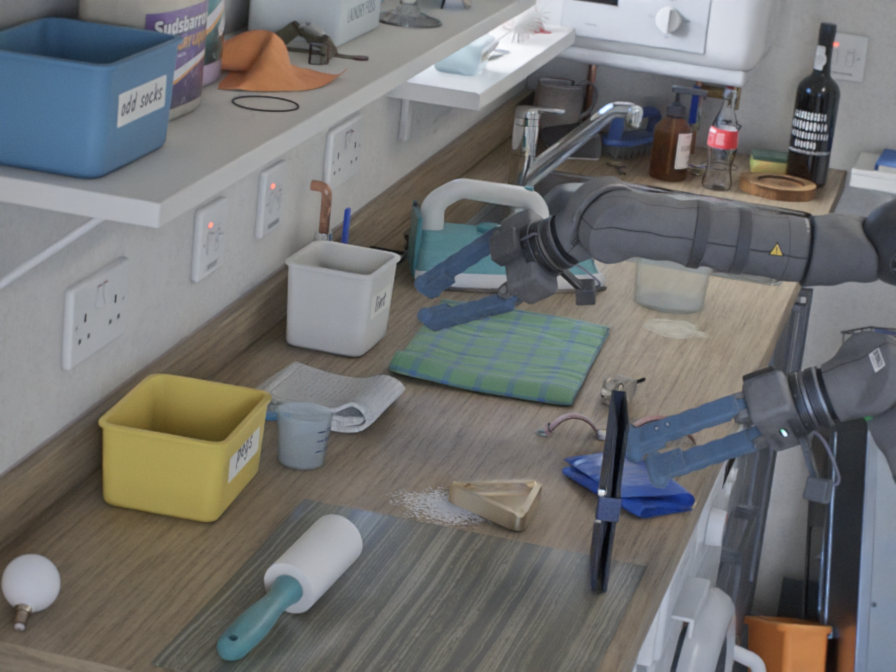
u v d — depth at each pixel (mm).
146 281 2444
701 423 2245
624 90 4195
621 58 3911
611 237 2488
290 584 2029
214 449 2210
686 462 2335
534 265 2529
